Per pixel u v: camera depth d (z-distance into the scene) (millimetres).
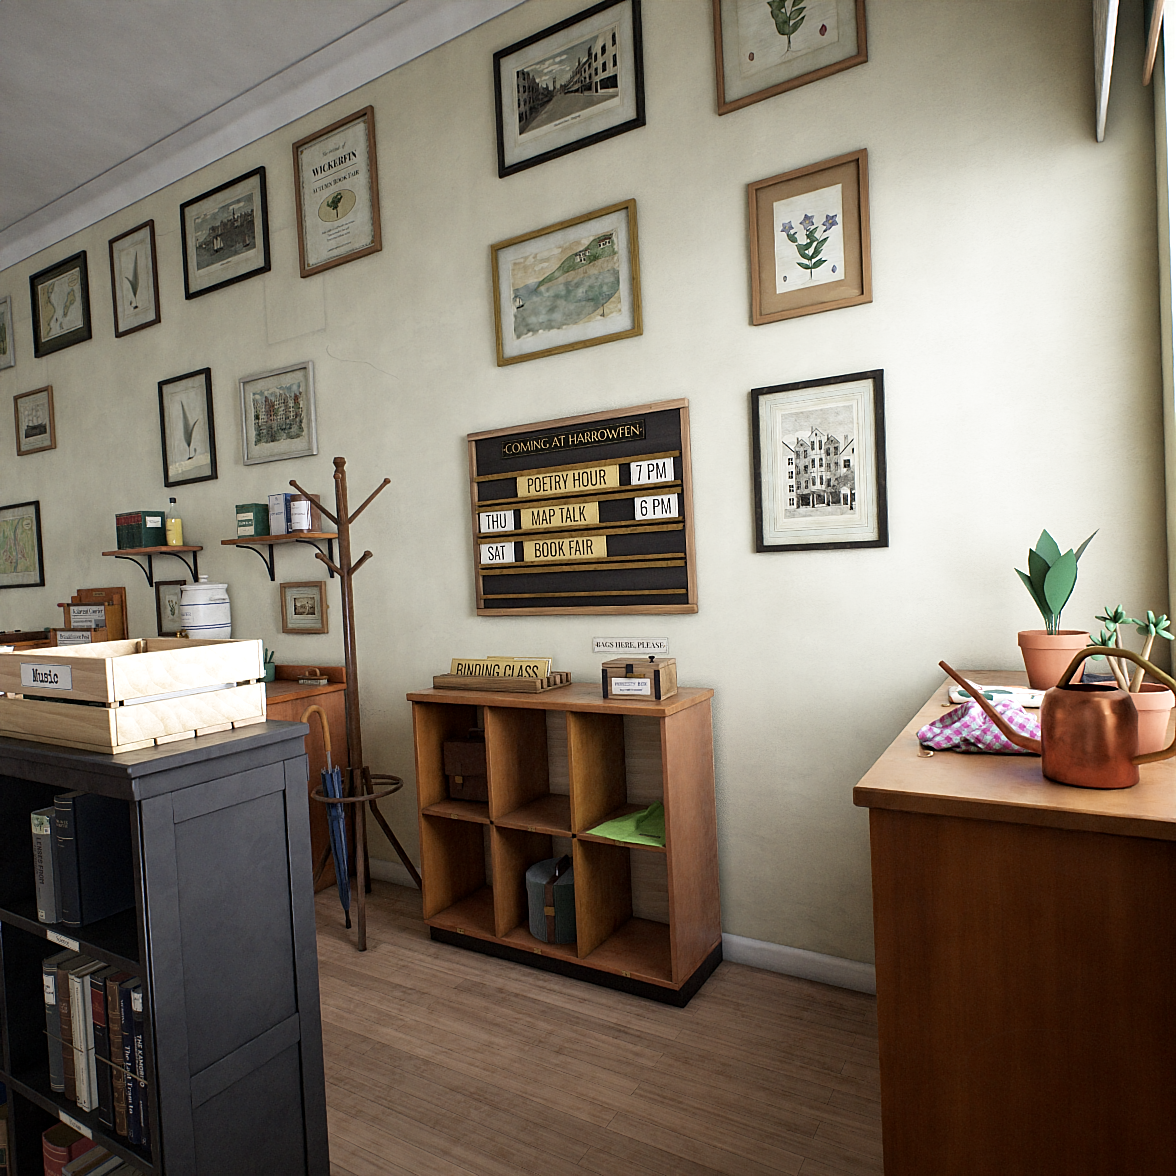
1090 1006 1019
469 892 3041
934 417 2226
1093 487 2038
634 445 2708
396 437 3308
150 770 1150
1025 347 2102
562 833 2512
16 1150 1425
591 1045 2192
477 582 3082
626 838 2406
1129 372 1986
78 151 3915
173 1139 1175
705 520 2602
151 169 4045
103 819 1348
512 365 2979
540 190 2876
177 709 1288
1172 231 1730
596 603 2818
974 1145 1100
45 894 1333
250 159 3709
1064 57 2026
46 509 4871
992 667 2180
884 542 2292
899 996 1143
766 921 2559
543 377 2908
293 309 3603
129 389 4331
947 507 2220
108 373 4433
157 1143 1164
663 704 2340
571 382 2846
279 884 1351
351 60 3272
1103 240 2001
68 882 1312
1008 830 1058
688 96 2562
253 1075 1298
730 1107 1917
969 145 2148
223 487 3937
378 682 3433
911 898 1128
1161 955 977
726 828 2616
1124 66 1962
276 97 3507
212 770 1251
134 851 1158
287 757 1372
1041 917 1043
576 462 2833
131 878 1385
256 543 3632
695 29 2538
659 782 2704
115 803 1366
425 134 3146
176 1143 1178
